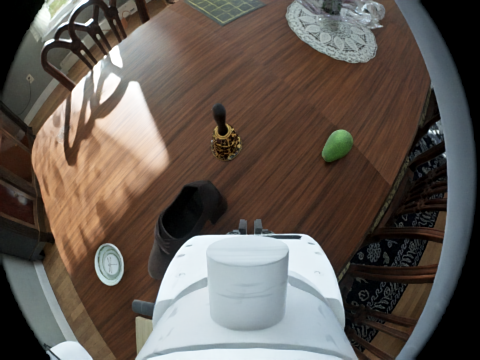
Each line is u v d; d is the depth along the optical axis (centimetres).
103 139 59.3
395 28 67.0
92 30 66.9
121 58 70.2
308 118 55.0
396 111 53.8
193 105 59.2
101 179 55.3
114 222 51.2
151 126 58.5
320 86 57.9
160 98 61.2
